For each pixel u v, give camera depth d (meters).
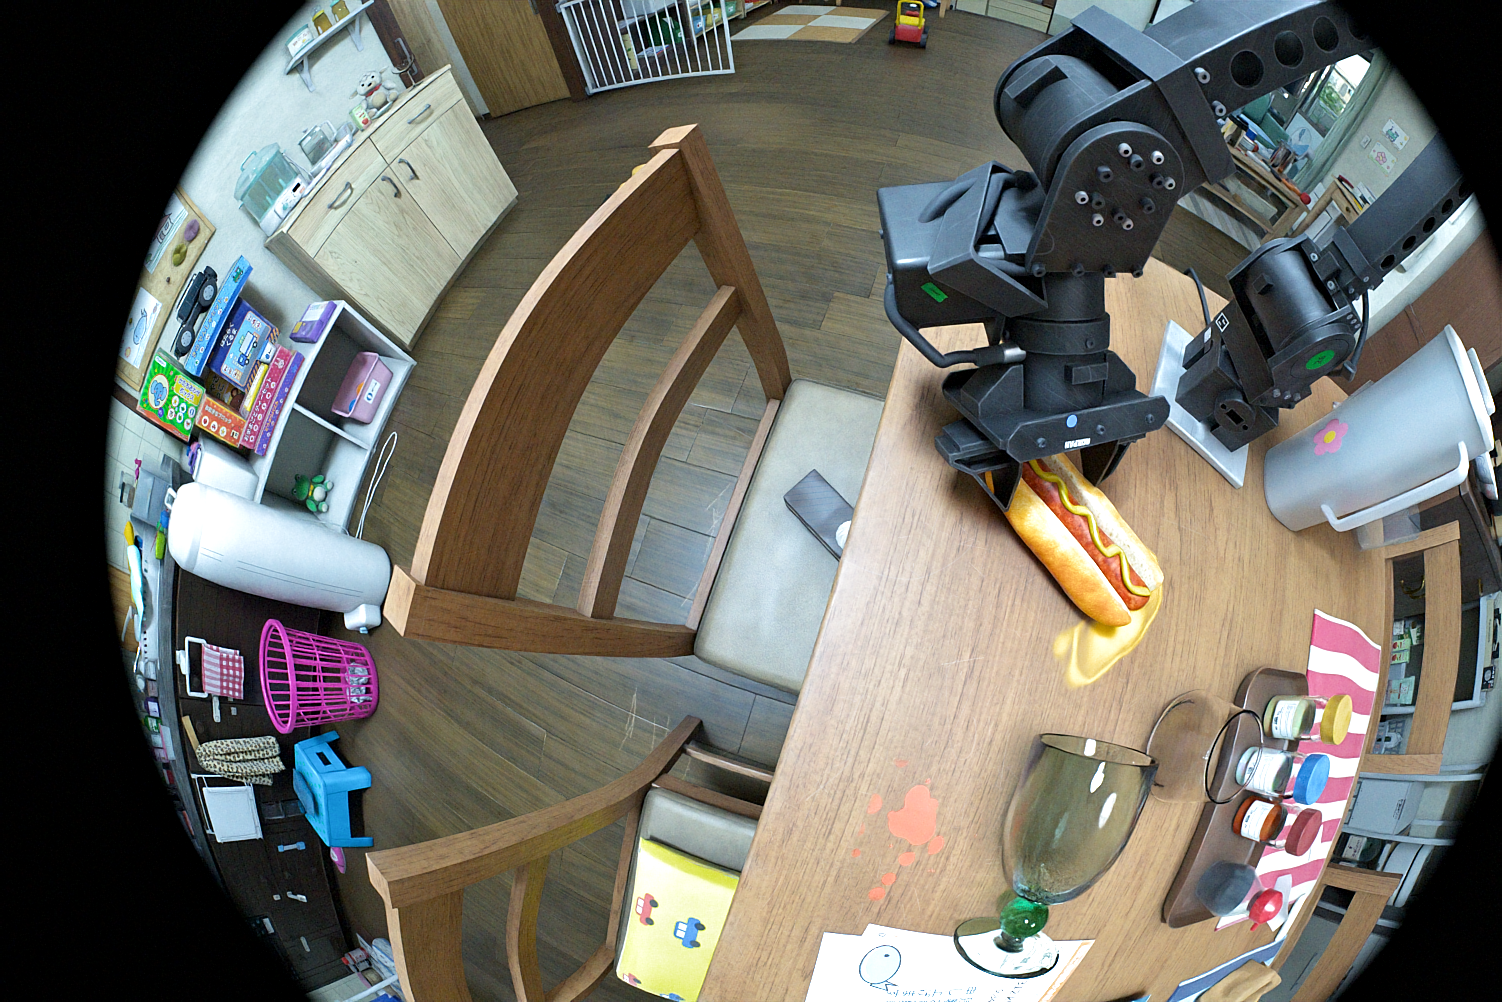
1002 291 0.167
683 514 1.031
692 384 0.442
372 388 1.061
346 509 1.007
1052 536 0.260
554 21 1.145
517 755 0.855
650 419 0.393
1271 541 0.293
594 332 0.296
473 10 0.894
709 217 0.343
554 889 0.741
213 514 0.301
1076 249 0.142
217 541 0.311
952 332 0.348
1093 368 0.195
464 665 0.917
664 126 1.559
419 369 1.196
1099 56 0.093
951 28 2.136
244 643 0.473
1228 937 0.164
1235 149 1.038
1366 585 0.269
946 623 0.285
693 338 0.417
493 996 0.529
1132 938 0.193
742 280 0.429
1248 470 0.314
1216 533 0.297
